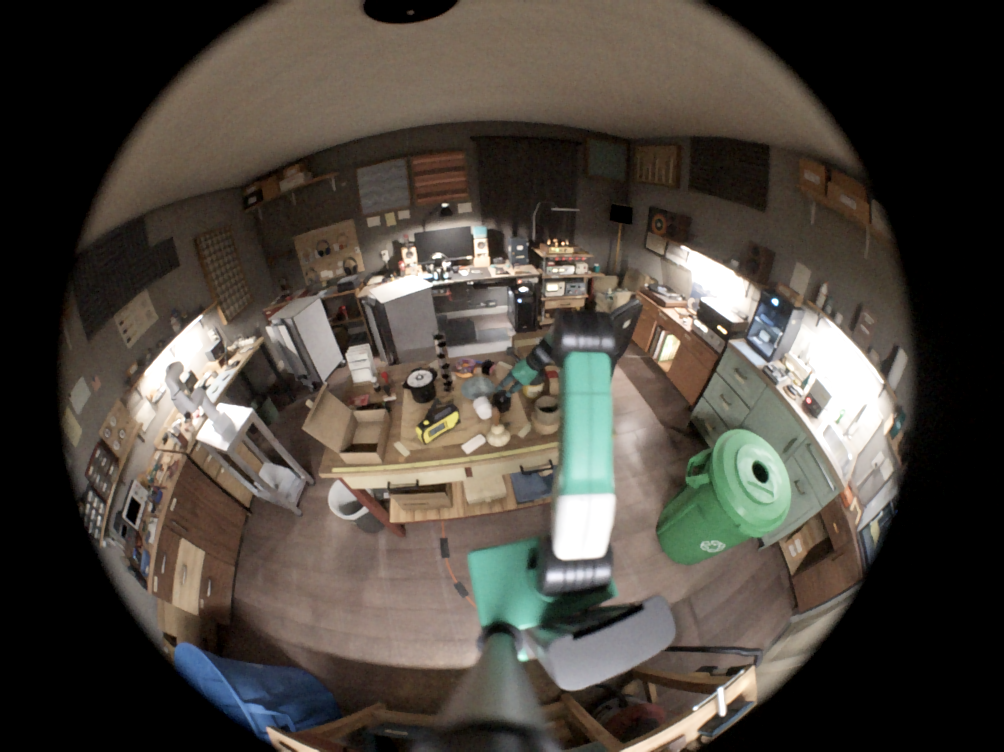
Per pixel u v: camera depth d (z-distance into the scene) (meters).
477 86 1.068
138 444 0.586
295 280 2.700
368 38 0.337
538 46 0.537
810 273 0.708
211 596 0.526
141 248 0.516
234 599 0.722
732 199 1.191
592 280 2.924
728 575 0.821
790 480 0.729
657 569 1.037
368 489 1.387
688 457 1.595
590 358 0.383
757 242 1.129
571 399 0.374
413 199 2.436
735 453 0.816
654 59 0.391
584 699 0.500
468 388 1.094
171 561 0.373
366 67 0.576
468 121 1.941
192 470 0.848
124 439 0.419
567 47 0.508
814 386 0.678
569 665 0.174
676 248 2.117
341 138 1.647
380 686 0.580
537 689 0.605
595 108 1.326
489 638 0.283
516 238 2.664
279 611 0.802
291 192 2.009
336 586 1.048
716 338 1.515
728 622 0.562
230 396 1.814
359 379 1.152
